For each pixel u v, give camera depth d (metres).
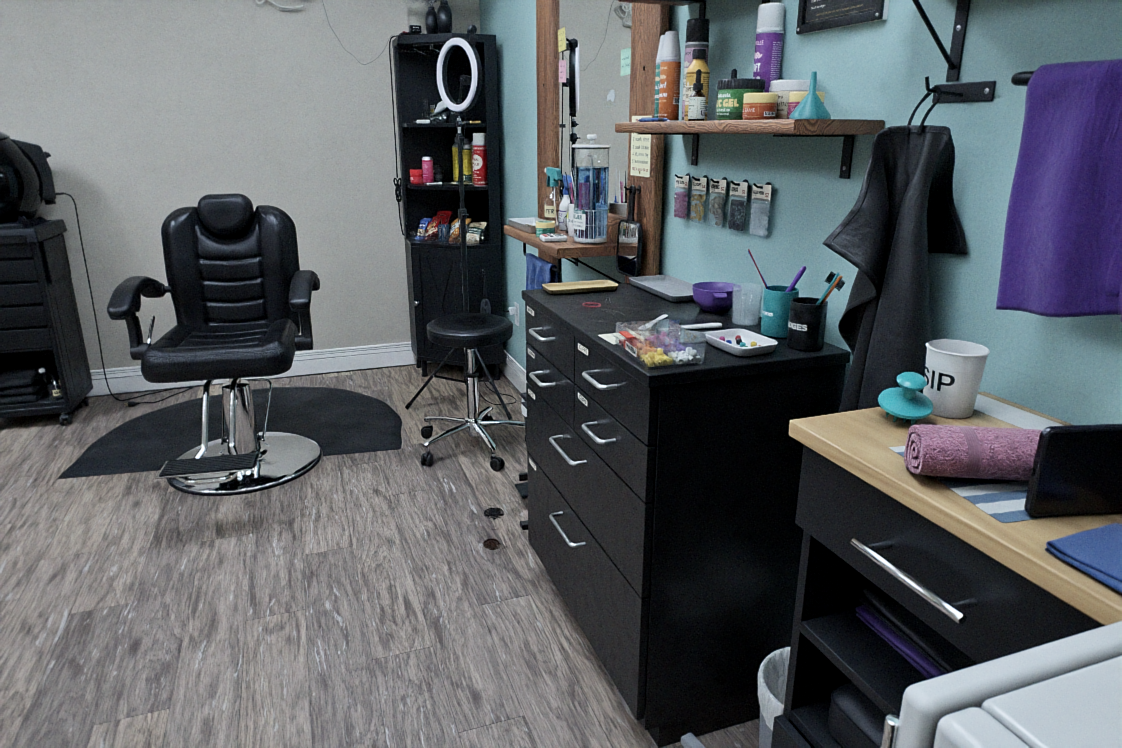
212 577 2.271
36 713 1.742
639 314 1.786
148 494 2.786
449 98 3.309
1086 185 0.937
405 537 2.496
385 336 4.242
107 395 3.833
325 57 3.735
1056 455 0.787
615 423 1.533
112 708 1.757
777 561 1.594
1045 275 0.993
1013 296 1.055
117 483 2.872
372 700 1.783
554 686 1.829
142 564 2.338
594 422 1.629
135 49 3.459
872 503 0.960
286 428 3.379
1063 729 0.289
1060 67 0.964
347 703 1.774
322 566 2.330
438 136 3.982
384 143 3.945
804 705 1.228
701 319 1.740
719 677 1.634
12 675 1.862
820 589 1.162
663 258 2.248
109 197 3.592
